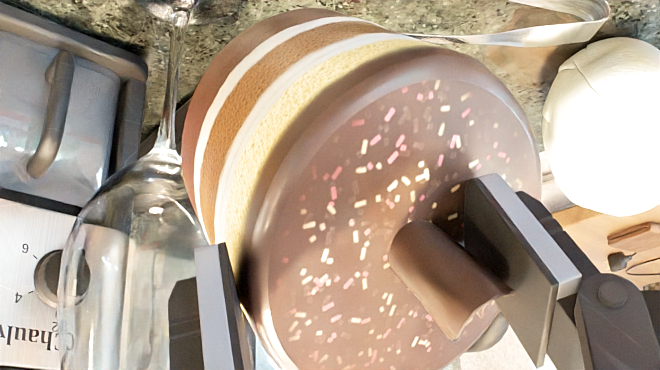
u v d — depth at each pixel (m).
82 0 0.319
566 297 0.104
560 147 0.352
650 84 0.312
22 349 0.265
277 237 0.118
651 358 0.085
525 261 0.110
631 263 1.157
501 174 0.141
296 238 0.120
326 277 0.127
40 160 0.285
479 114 0.131
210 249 0.117
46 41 0.325
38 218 0.289
